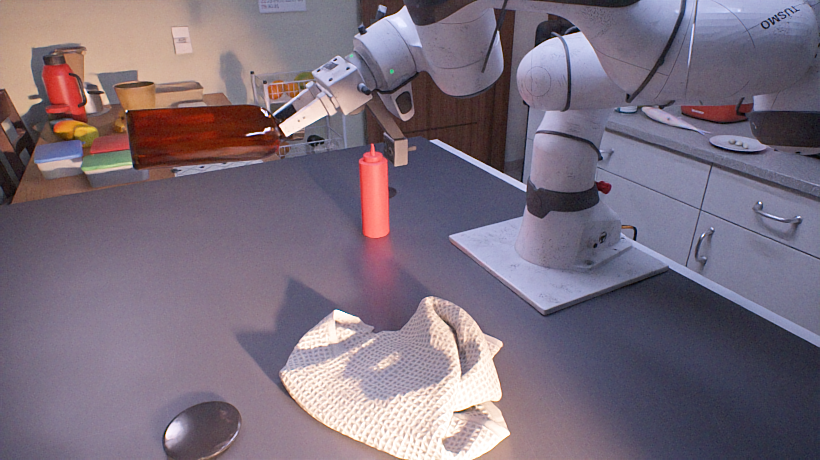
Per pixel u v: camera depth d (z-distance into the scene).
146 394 0.692
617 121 1.737
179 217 1.178
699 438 0.618
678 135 1.591
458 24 0.599
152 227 1.134
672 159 1.584
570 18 0.556
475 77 0.658
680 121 1.656
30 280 0.948
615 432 0.627
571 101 0.777
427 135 3.113
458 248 1.035
